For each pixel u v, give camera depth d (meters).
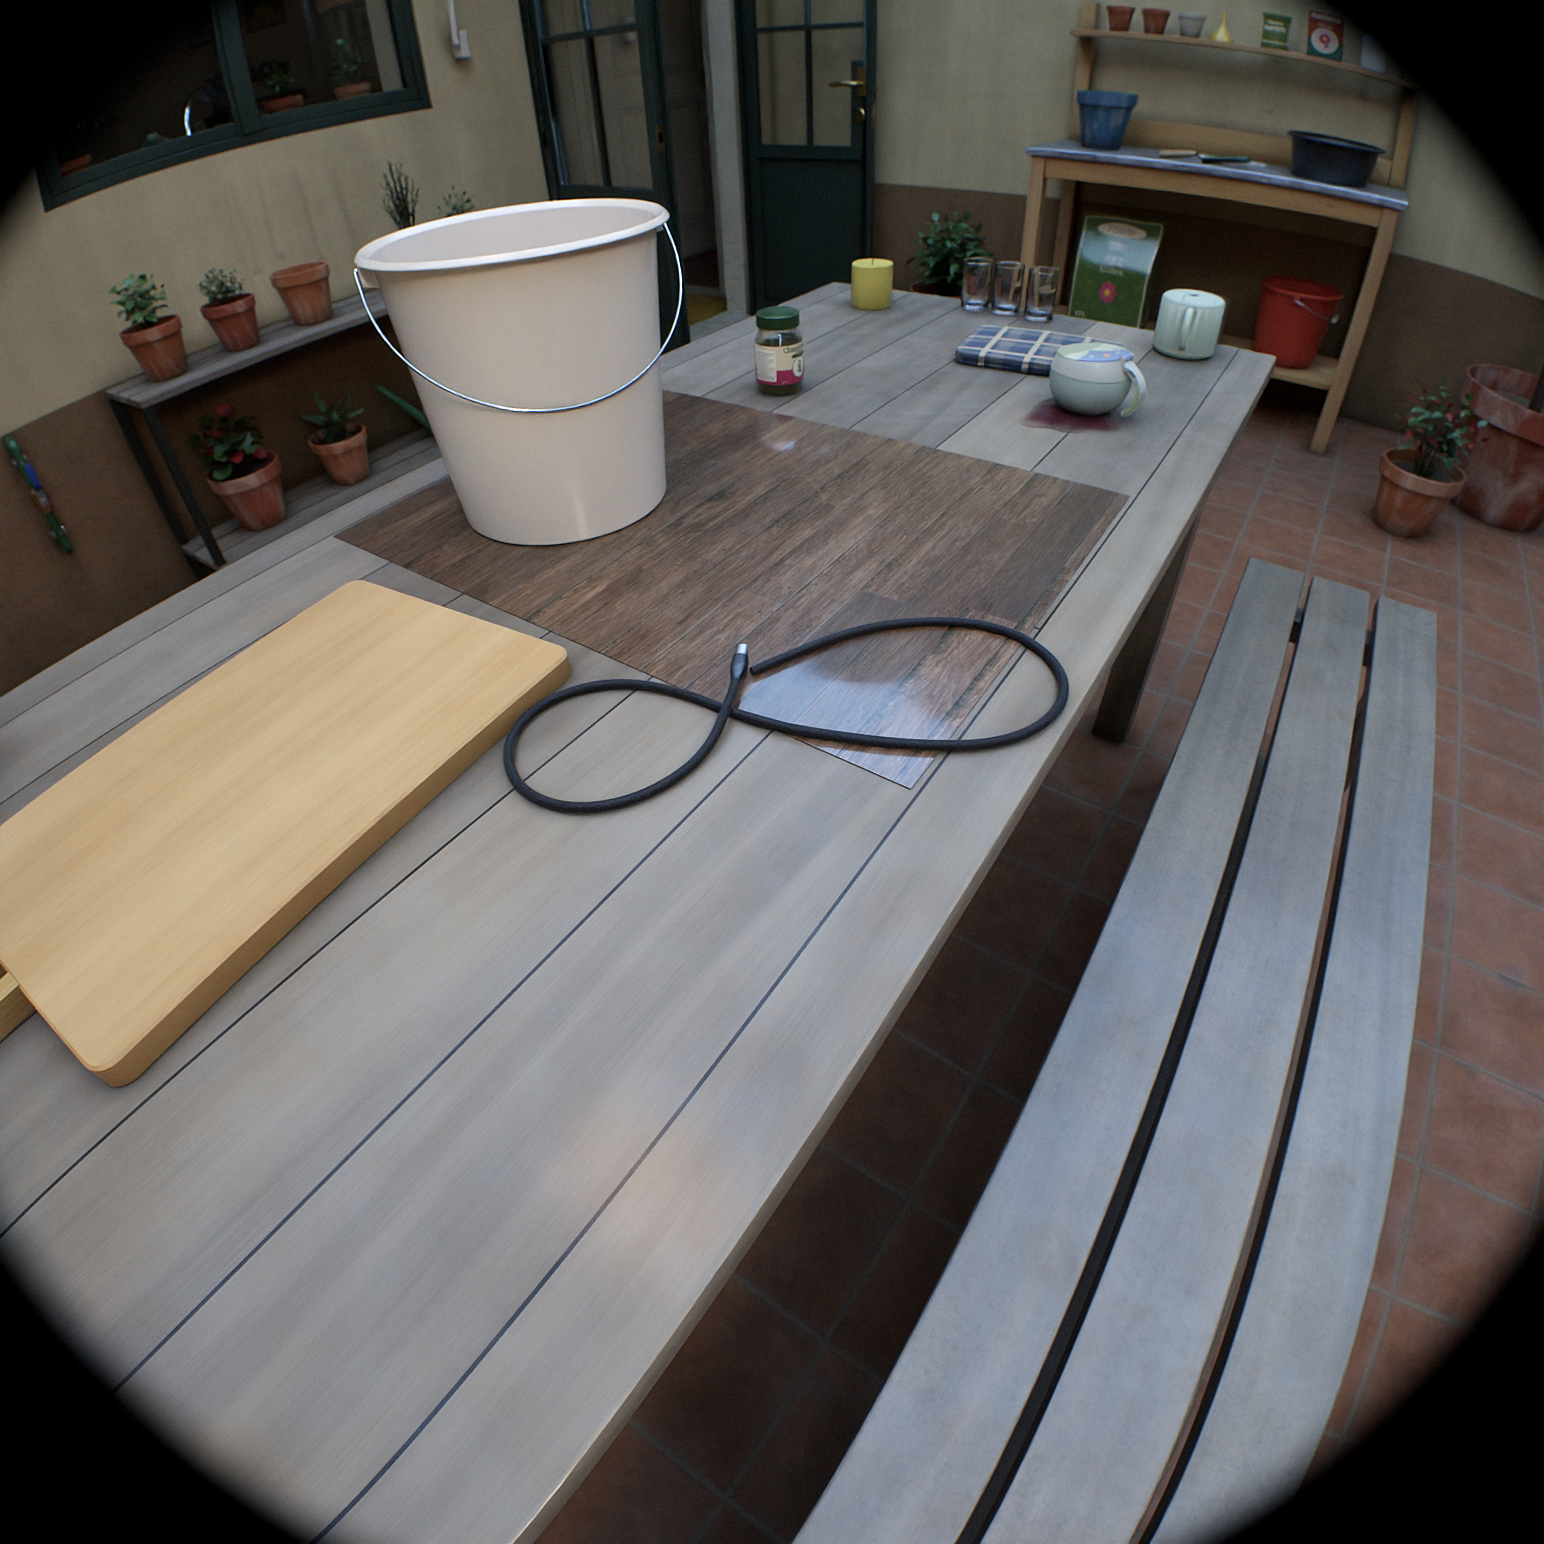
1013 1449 0.679
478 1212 0.340
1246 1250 0.921
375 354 2.420
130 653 0.682
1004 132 2.948
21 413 1.686
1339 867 0.826
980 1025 1.179
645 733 0.568
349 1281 0.317
